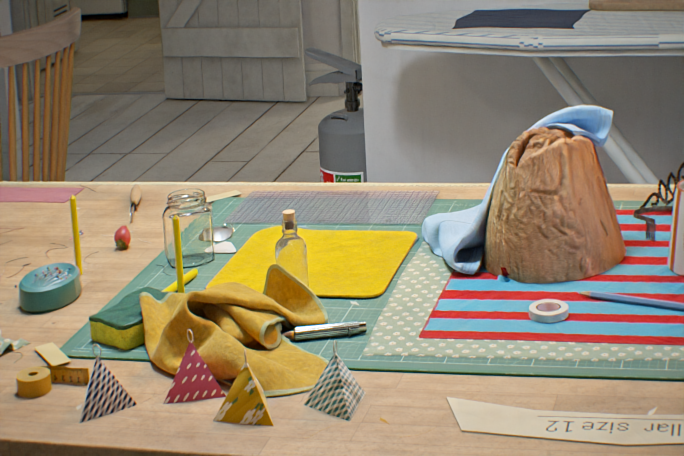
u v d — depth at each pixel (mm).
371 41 4022
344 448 1535
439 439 1537
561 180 1919
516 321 1800
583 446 1495
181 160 6800
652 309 1799
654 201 2185
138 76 8542
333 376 1613
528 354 1709
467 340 1761
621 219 2118
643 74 3845
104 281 2061
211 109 7659
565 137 1973
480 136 3996
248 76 7707
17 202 2450
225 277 2011
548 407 1585
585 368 1660
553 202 1907
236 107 7656
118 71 8716
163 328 1820
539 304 1816
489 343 1747
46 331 1902
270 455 1533
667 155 3872
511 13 3737
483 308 1847
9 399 1711
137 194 2378
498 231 1929
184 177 6538
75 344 1843
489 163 4005
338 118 4269
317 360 1733
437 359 1717
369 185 2382
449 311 1847
